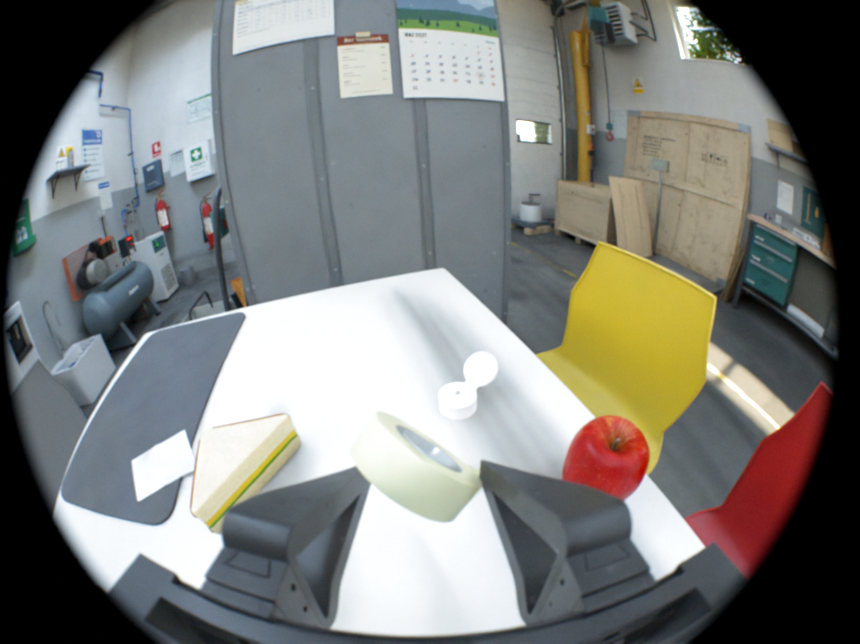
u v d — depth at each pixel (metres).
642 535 0.172
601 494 0.067
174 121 2.354
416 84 0.735
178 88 2.148
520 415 0.320
